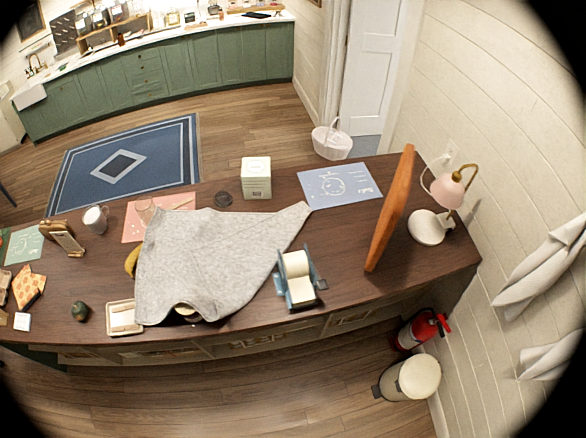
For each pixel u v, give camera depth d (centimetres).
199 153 265.2
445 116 103.5
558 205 55.0
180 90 312.8
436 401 126.7
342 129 269.1
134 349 120.2
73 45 258.5
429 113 113.9
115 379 144.7
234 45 285.3
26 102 238.4
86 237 102.1
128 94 294.9
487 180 87.3
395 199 66.1
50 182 251.4
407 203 111.5
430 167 123.1
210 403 141.9
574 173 46.8
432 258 96.4
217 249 99.0
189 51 276.6
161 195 114.7
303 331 159.2
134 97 300.8
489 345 89.3
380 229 82.6
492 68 69.3
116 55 251.0
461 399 104.4
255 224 105.1
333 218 107.4
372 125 270.3
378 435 126.9
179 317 85.0
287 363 158.4
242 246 99.7
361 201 112.1
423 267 94.4
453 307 116.8
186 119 299.8
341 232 103.8
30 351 110.4
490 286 90.7
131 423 127.7
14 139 283.1
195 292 79.3
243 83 333.1
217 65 299.7
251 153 263.9
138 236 102.5
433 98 108.0
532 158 63.3
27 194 242.3
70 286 88.7
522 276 68.0
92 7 232.0
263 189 108.4
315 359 159.5
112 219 107.6
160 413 134.9
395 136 148.5
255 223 105.3
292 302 82.5
